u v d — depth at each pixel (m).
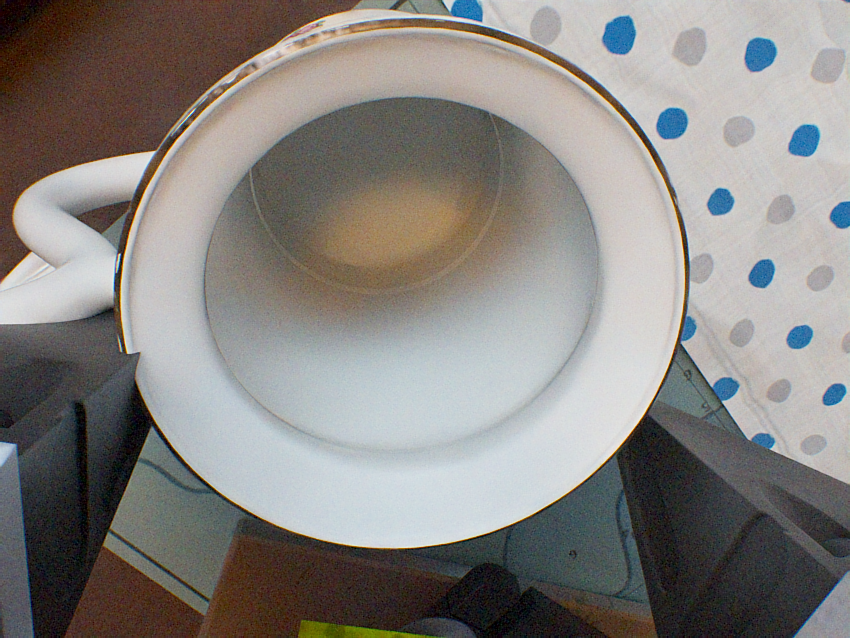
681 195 0.222
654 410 0.123
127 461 0.101
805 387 0.257
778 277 0.238
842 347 0.252
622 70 0.204
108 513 0.094
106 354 0.091
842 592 0.071
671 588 0.104
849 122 0.219
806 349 0.250
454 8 0.192
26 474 0.063
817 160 0.222
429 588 0.260
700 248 0.230
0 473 0.058
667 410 0.125
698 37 0.203
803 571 0.077
